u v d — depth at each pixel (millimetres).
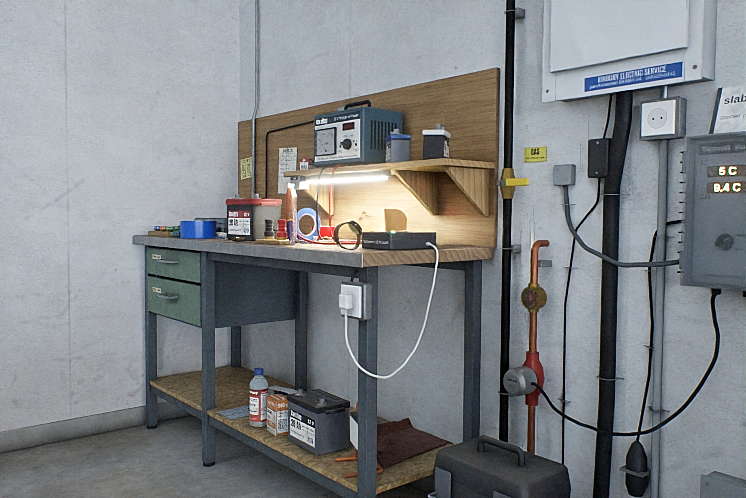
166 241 2749
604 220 1784
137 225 3079
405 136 2153
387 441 2197
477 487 1598
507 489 1532
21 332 2781
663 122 1644
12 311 2756
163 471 2562
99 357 2992
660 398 1703
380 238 1911
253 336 3339
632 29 1632
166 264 2854
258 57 3236
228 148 3363
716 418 1615
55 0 2815
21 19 2735
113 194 3003
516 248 2036
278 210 2493
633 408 1780
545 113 1973
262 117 3180
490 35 2126
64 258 2879
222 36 3317
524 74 2027
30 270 2794
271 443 2233
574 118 1898
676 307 1684
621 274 1798
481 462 1638
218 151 3328
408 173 2199
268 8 3155
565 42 1778
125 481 2464
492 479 1567
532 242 2019
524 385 1874
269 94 3166
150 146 3104
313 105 2889
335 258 1851
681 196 1668
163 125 3140
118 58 2993
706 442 1635
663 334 1712
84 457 2703
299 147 2943
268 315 2811
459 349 2261
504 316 2037
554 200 1956
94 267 2962
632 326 1777
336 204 2743
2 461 2653
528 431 1962
